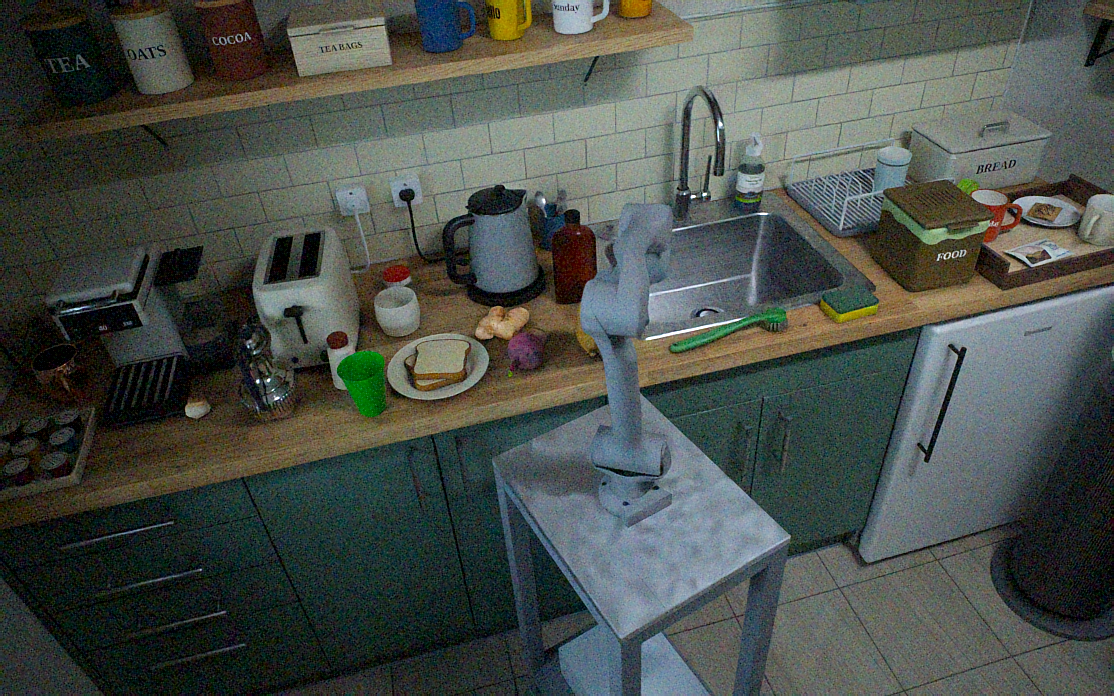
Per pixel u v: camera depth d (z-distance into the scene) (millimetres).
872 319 1540
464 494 1590
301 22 1360
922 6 1811
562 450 1348
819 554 2172
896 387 1737
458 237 1859
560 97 1719
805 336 1511
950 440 1843
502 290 1643
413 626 1808
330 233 1578
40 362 1477
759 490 1837
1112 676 1848
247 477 1417
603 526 1211
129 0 1410
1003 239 1726
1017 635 1938
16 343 1608
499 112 1703
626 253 927
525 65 1433
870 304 1531
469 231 1616
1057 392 1842
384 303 1622
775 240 1926
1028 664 1877
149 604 1547
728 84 1804
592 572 1146
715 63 1765
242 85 1370
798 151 1962
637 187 1903
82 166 1550
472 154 1744
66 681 1551
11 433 1375
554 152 1792
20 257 1624
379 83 1386
